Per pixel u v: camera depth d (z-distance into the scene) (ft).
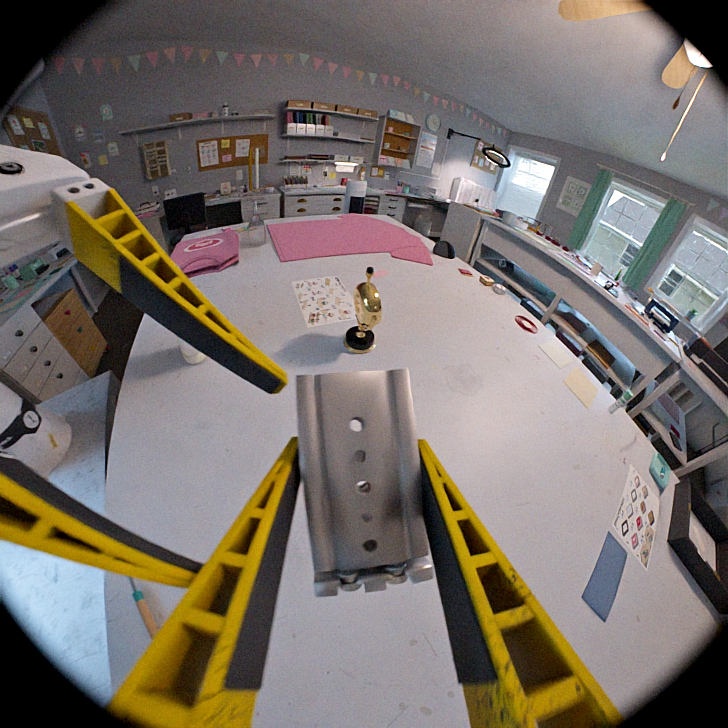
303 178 7.495
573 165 7.154
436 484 0.225
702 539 0.605
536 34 1.829
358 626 0.558
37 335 1.728
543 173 9.138
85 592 0.416
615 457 1.193
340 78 5.187
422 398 1.416
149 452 0.863
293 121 5.908
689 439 4.329
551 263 4.436
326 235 3.106
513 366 1.748
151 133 3.828
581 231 8.139
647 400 2.881
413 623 0.578
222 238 2.567
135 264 0.182
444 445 1.211
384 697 0.352
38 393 1.636
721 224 2.819
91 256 0.172
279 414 1.203
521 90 4.277
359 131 7.137
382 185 9.441
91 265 0.181
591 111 3.467
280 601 0.586
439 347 1.765
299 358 1.496
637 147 3.657
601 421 1.442
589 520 0.877
